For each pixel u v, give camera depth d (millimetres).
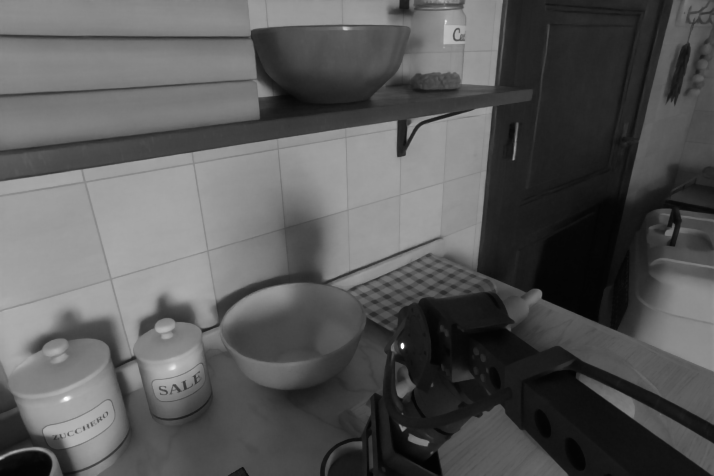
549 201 1483
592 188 1677
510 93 747
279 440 613
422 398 429
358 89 595
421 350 377
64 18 352
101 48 374
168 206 680
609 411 239
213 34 426
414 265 1047
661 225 1358
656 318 1089
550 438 251
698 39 1918
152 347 606
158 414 628
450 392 412
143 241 672
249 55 458
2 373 604
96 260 637
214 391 703
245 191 757
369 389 702
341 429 629
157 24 394
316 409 665
